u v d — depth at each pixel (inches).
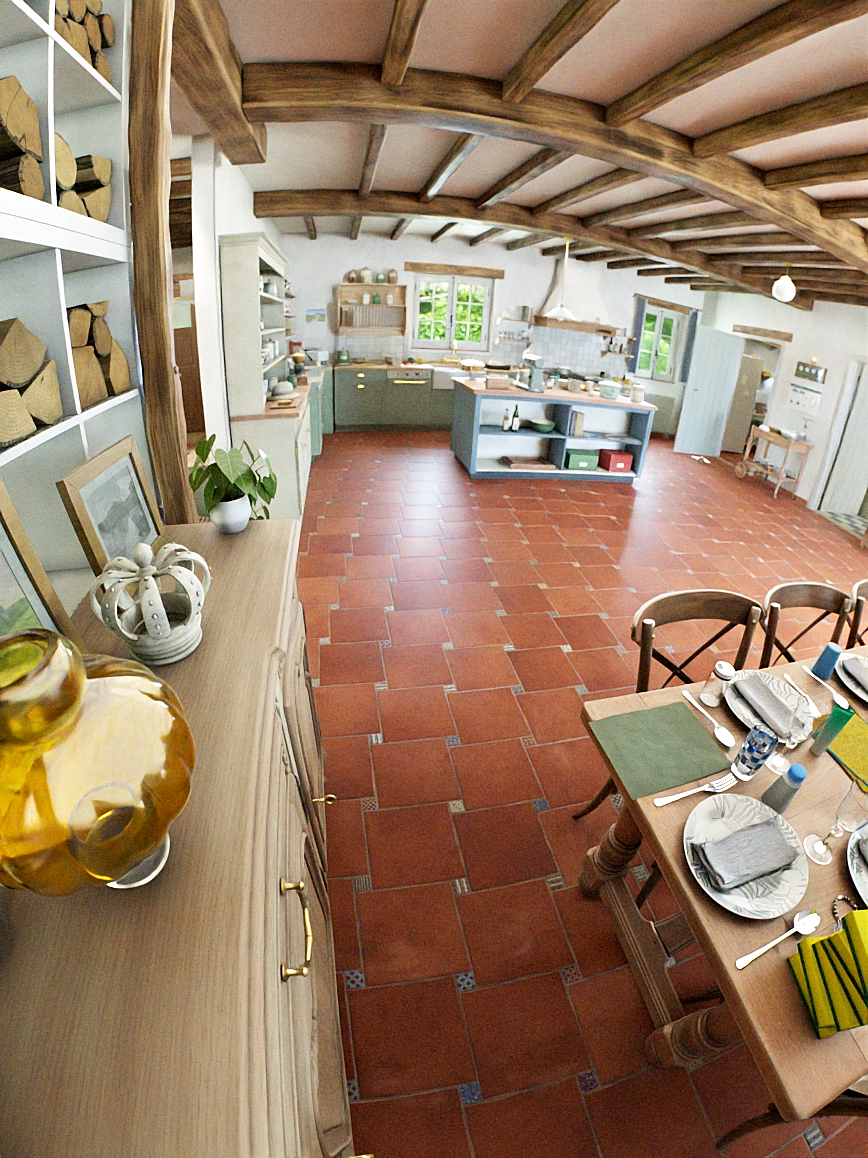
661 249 157.33
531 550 135.82
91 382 34.67
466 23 41.82
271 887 18.69
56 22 15.44
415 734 76.72
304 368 169.50
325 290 224.49
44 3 13.41
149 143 29.83
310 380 181.98
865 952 15.34
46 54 15.76
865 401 170.75
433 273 230.81
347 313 226.07
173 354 43.10
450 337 253.24
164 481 48.49
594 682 89.01
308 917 20.20
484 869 56.68
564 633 102.35
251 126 63.25
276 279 150.88
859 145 45.64
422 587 115.65
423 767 71.05
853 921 17.03
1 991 10.25
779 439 201.97
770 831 28.06
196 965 13.10
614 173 94.06
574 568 128.06
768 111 47.45
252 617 31.57
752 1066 31.98
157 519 38.59
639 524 159.35
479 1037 38.42
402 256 221.25
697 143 64.87
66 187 23.86
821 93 37.29
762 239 112.53
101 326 34.24
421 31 44.29
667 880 27.94
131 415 44.25
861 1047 14.90
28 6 12.10
